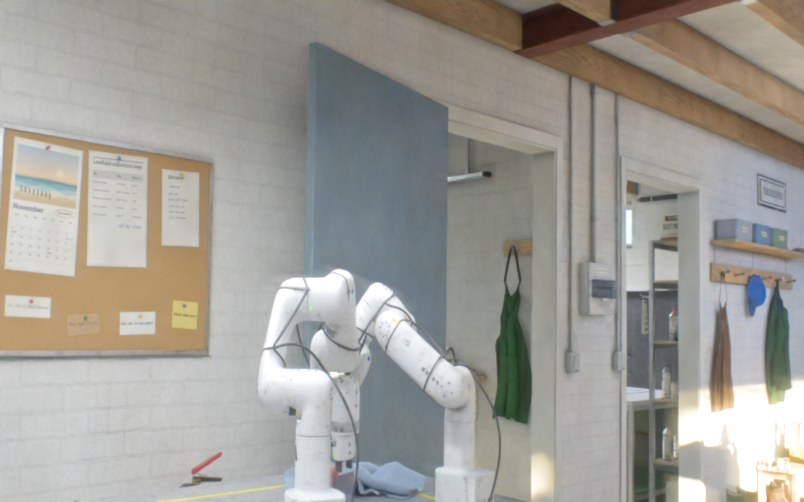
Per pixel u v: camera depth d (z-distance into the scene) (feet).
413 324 6.816
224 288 9.800
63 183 8.415
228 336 9.817
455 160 18.185
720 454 19.097
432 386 6.435
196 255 9.499
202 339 9.520
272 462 10.207
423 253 11.520
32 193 8.187
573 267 15.027
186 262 9.404
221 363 9.737
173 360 9.292
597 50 15.429
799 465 20.449
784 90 17.170
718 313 19.245
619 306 16.117
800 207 23.251
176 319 9.289
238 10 10.060
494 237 17.207
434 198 11.826
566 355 14.722
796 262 22.893
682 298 18.792
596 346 15.488
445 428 6.751
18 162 8.098
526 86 14.189
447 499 6.589
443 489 6.619
